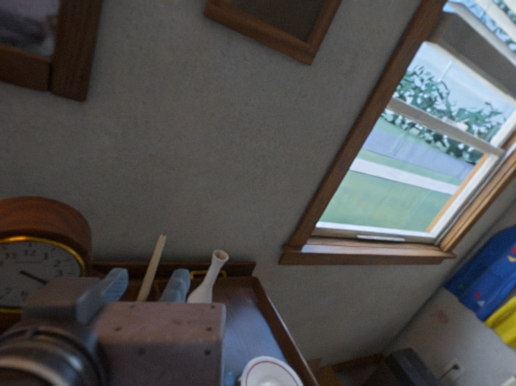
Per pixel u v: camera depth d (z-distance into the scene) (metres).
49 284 0.203
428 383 1.556
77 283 0.205
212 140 0.701
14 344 0.164
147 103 0.601
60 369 0.157
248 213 0.873
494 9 0.796
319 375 1.423
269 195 0.867
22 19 0.453
